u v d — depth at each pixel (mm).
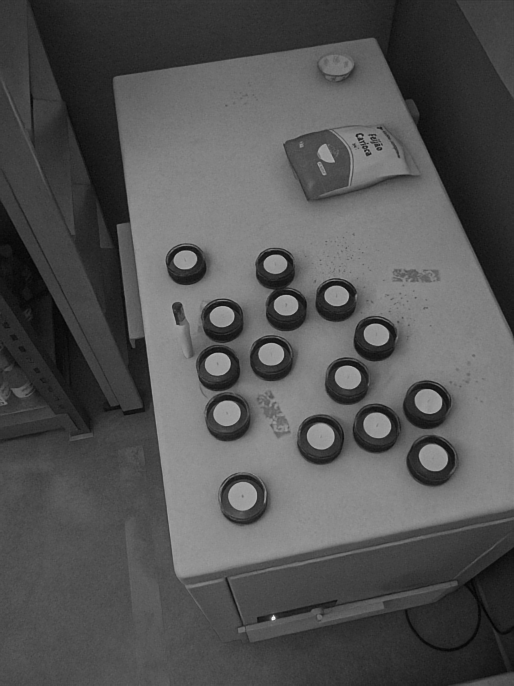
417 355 980
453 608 1590
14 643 1576
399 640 1557
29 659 1557
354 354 984
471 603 1594
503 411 931
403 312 1019
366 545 881
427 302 1027
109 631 1583
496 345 985
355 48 1347
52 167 1300
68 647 1568
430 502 867
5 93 925
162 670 1537
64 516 1728
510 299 1162
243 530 855
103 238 1809
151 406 1883
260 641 1563
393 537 871
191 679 1527
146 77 1318
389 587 1264
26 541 1698
